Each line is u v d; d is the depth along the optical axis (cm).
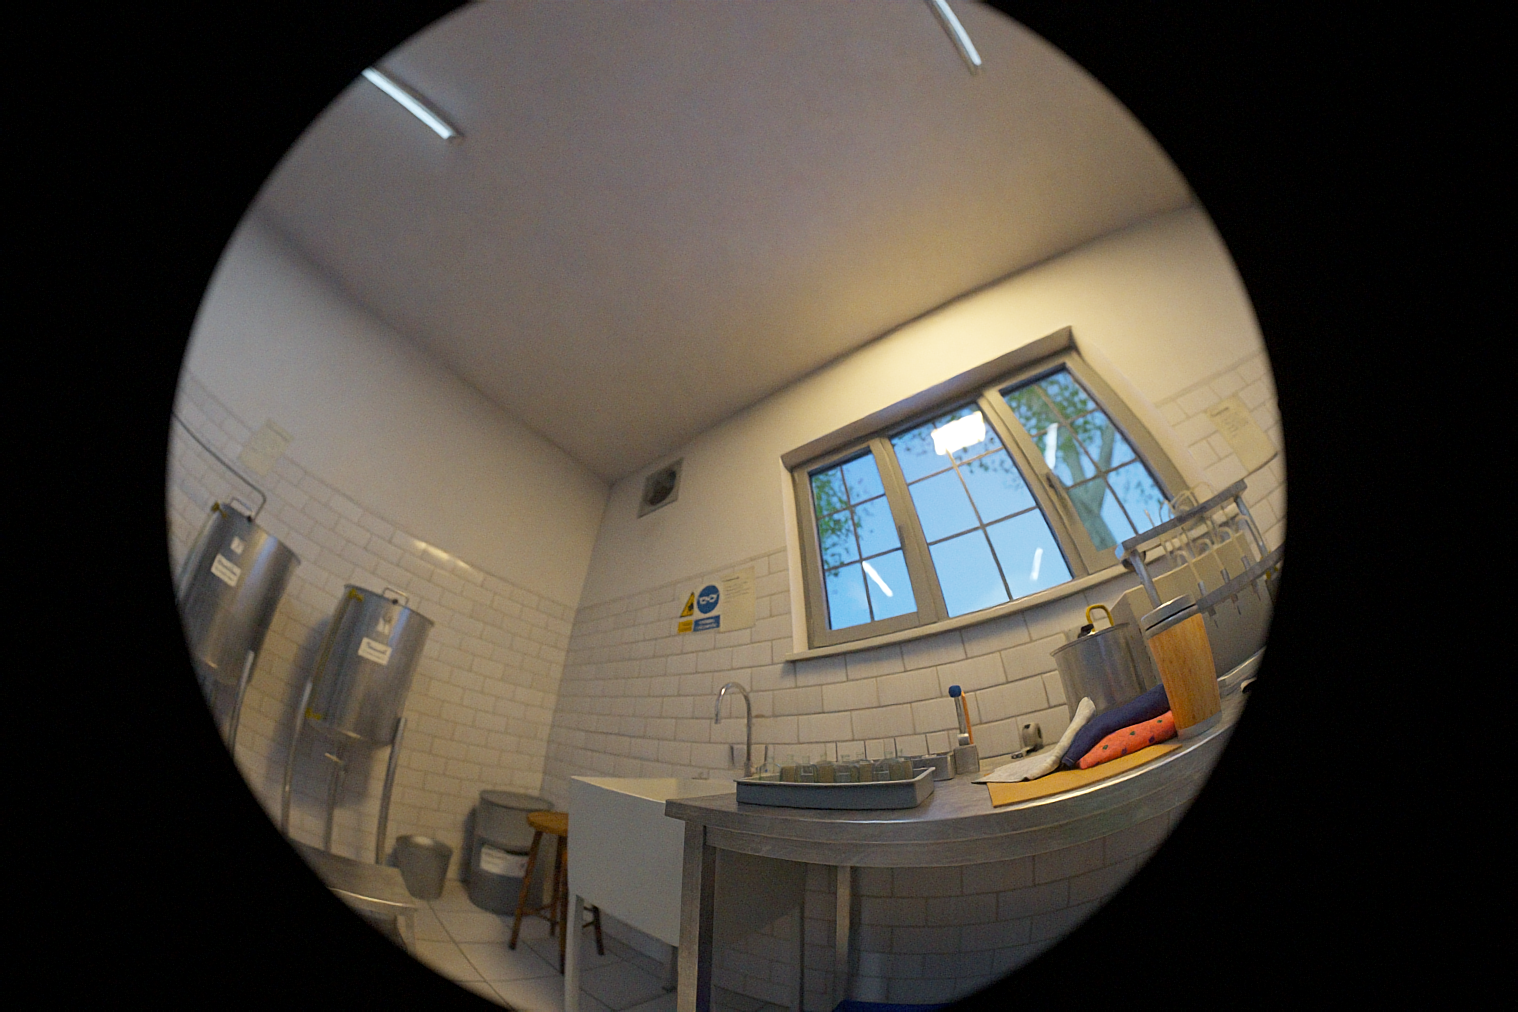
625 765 145.2
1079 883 36.2
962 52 70.2
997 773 43.4
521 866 106.6
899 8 61.3
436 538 178.9
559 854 104.0
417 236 140.6
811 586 152.3
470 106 93.5
